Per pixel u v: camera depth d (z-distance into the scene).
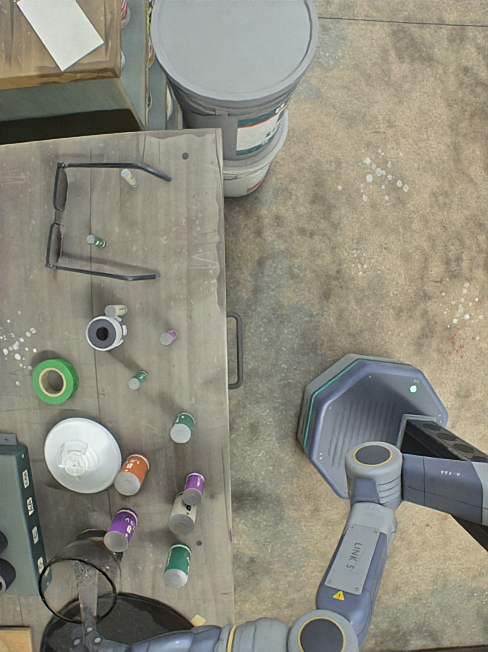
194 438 0.497
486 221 1.367
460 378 1.422
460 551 1.498
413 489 0.500
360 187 1.349
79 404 0.490
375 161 1.341
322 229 1.361
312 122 1.324
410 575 1.503
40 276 0.474
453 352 1.412
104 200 0.467
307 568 1.487
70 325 0.480
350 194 1.351
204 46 0.591
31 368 0.484
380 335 1.400
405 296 1.388
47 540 0.508
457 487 0.445
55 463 0.470
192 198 0.469
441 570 1.505
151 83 0.961
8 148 0.457
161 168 0.464
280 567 1.484
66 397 0.470
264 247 1.364
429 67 1.308
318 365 1.406
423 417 1.167
